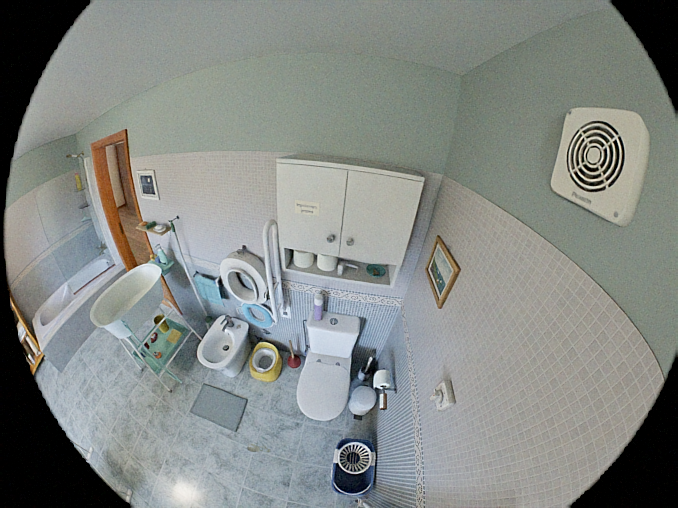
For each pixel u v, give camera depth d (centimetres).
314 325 124.0
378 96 75.5
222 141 89.3
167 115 81.4
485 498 11.9
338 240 86.4
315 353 141.0
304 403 100.1
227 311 155.8
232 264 112.9
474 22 28.1
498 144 45.7
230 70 71.2
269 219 107.6
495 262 43.7
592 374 10.4
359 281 98.4
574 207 21.4
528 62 26.8
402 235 82.5
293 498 57.2
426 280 91.6
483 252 49.9
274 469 75.4
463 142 68.5
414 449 50.2
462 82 66.0
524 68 28.9
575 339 16.2
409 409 69.6
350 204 78.5
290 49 63.7
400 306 128.7
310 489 66.2
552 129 25.1
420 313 90.5
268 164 93.3
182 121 83.7
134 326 82.2
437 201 91.8
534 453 11.6
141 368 100.6
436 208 92.2
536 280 28.7
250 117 83.2
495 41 32.2
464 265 59.5
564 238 23.5
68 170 81.6
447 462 30.7
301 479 72.5
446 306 66.3
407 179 71.7
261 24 40.7
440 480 27.8
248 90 76.7
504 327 34.8
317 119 82.5
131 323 79.6
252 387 133.3
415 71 68.2
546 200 28.7
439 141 81.5
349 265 104.7
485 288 45.9
